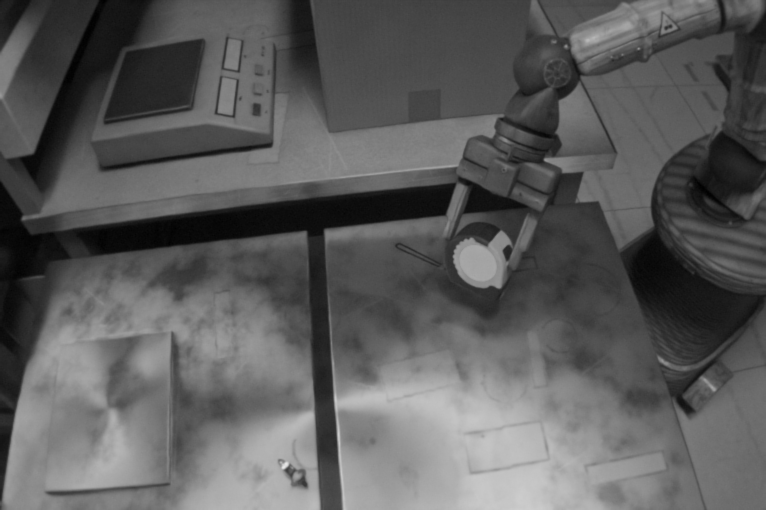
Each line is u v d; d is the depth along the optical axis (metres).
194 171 0.877
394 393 0.743
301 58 1.030
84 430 0.706
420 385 0.748
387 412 0.729
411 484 0.676
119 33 1.121
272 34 1.080
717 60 2.225
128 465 0.680
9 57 0.717
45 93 0.780
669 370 1.280
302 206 1.014
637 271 1.388
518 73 0.652
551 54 0.623
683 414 1.478
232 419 0.726
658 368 0.748
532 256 0.857
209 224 1.628
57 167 0.898
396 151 0.886
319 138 0.907
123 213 0.856
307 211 1.025
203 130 0.847
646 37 0.614
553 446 0.696
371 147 0.892
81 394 0.735
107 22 1.152
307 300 0.824
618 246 1.798
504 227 0.888
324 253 0.892
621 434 0.700
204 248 0.881
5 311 1.008
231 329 0.801
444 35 0.802
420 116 0.913
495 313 0.805
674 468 0.670
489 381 0.748
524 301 0.814
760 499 1.328
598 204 0.911
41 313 0.820
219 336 0.795
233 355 0.778
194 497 0.668
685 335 1.297
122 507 0.659
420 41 0.804
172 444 0.707
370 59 0.817
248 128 0.859
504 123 0.670
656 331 1.321
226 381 0.756
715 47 2.423
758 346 1.580
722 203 1.066
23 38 0.743
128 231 1.562
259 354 0.778
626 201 1.902
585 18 2.533
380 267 0.853
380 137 0.904
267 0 1.156
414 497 0.667
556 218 0.896
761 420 1.451
